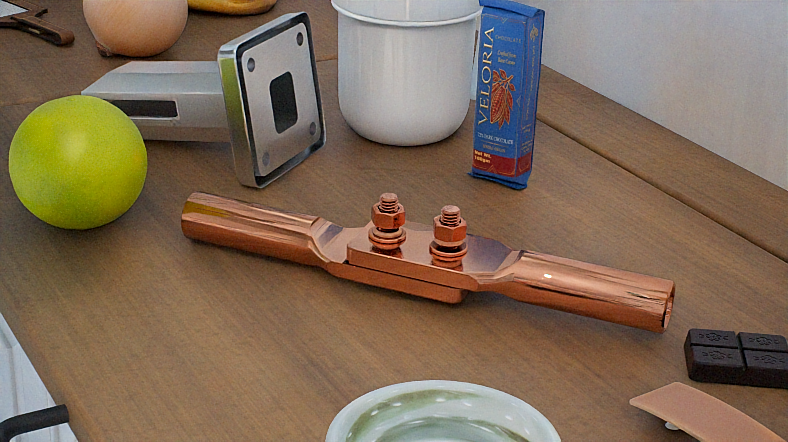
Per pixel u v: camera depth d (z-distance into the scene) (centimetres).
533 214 81.8
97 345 66.3
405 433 58.7
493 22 81.7
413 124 88.7
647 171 88.5
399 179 85.9
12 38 109.0
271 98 87.2
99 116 74.7
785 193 86.0
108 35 102.7
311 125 89.1
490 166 85.0
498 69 82.5
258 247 74.3
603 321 70.2
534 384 64.5
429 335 68.3
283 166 86.7
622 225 80.8
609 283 67.7
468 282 69.0
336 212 81.1
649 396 61.5
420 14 85.0
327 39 111.4
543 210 82.4
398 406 59.3
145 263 74.3
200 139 87.3
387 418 58.9
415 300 71.6
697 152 91.8
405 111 88.2
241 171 83.0
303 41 86.9
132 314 69.2
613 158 90.6
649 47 96.4
